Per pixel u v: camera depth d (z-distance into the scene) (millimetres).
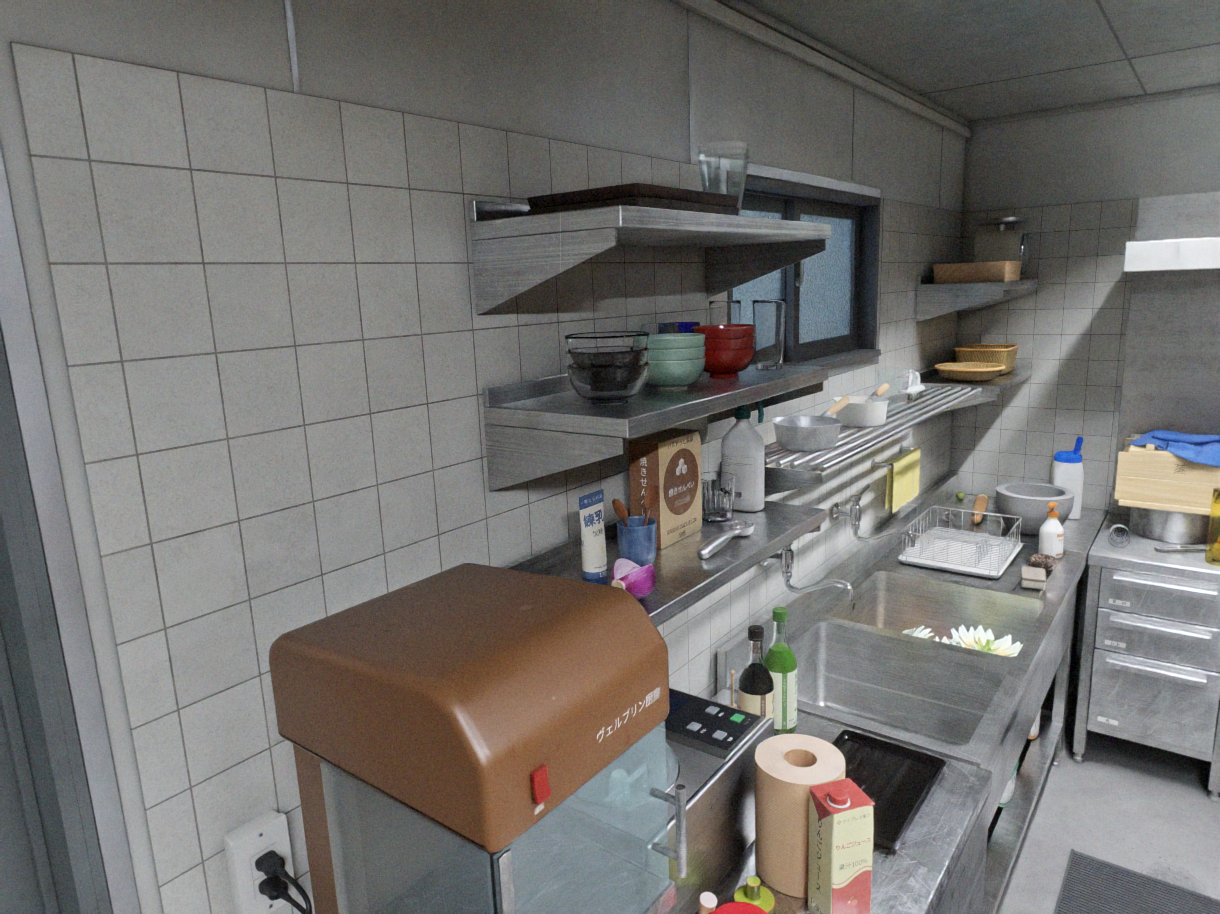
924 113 2765
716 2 1650
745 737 1346
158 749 905
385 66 1063
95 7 793
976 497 3316
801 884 1257
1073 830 2552
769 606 2174
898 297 2780
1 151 741
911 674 2146
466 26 1165
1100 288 3084
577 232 1080
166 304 867
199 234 888
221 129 896
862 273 2609
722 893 1279
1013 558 2689
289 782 1043
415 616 883
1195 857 2416
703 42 1665
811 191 2136
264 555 986
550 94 1317
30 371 775
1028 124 3133
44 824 880
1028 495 3088
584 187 1400
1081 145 3041
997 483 3441
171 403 881
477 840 701
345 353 1050
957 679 2072
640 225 1069
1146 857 2424
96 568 841
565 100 1347
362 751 792
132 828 895
